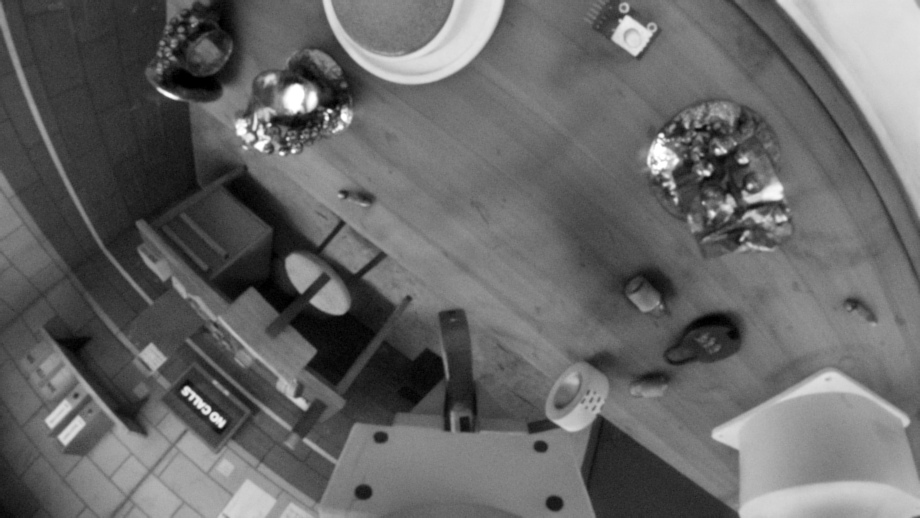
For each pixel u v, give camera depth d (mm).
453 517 82
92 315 1625
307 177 288
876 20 62
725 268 167
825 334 150
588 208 190
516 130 182
